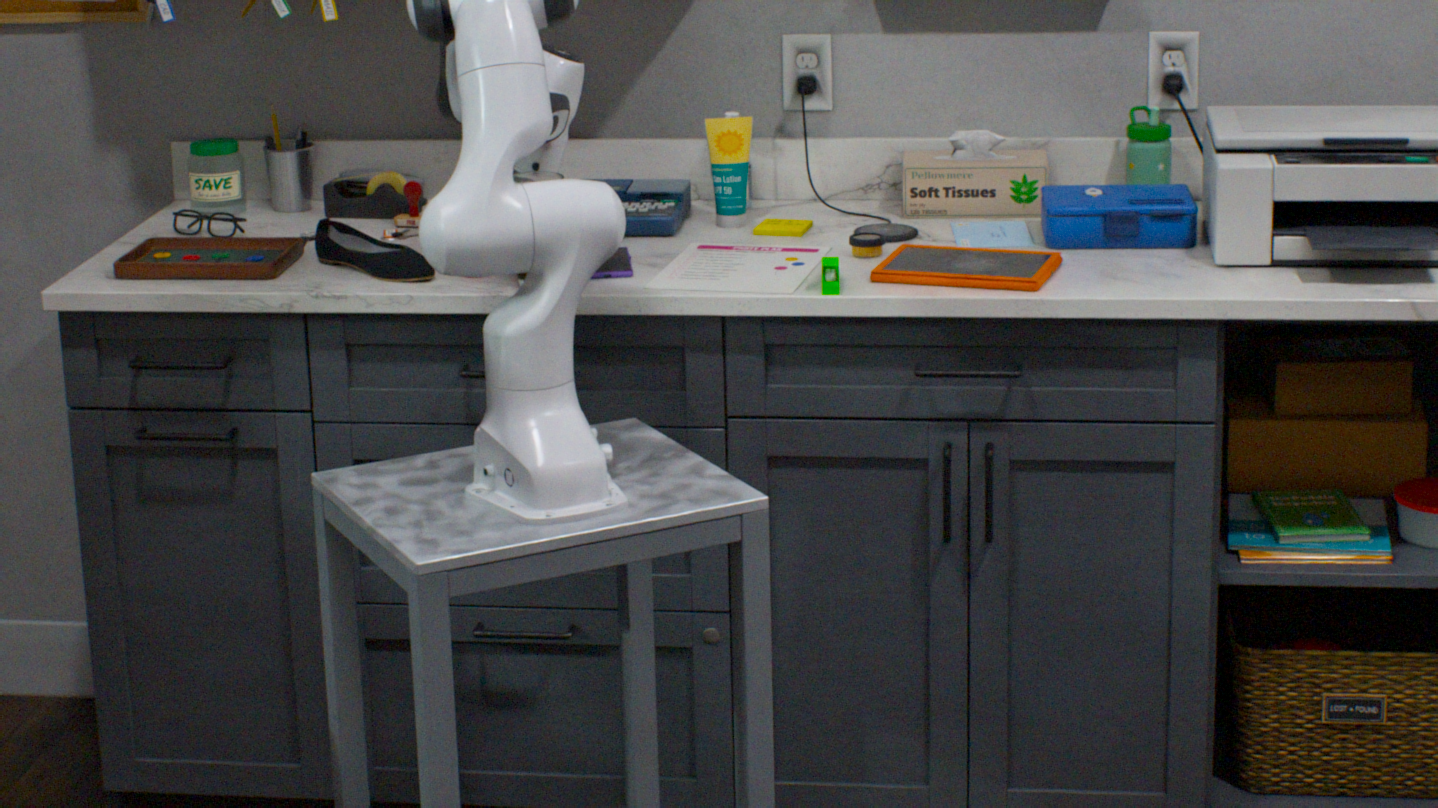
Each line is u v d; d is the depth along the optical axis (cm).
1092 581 370.6
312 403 382.0
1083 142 412.3
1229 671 390.5
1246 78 407.9
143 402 384.7
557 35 422.9
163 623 394.6
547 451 317.1
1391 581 365.2
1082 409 363.4
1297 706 378.6
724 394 371.5
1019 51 412.2
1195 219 380.6
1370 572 366.0
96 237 444.1
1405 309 349.9
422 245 316.4
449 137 430.1
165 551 391.4
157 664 396.6
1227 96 409.1
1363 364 395.4
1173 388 361.4
